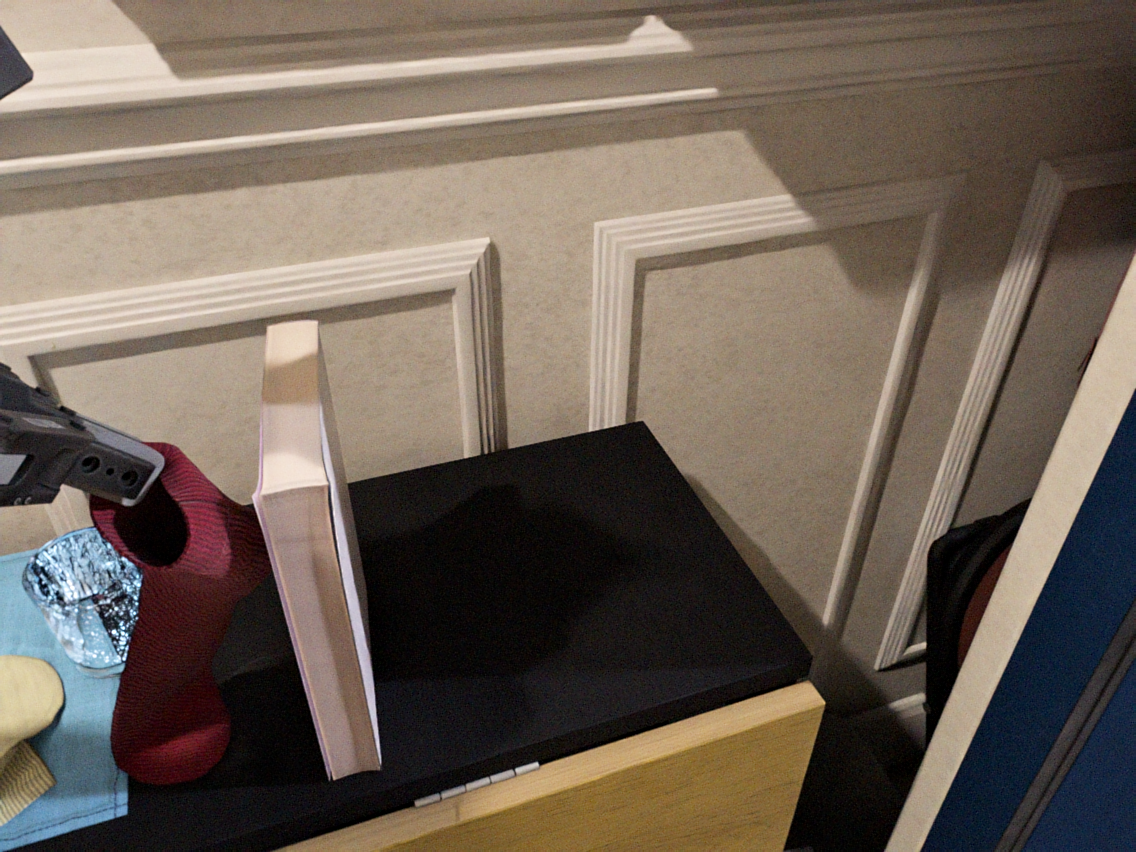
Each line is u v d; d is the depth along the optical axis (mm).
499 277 629
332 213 562
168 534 372
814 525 910
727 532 868
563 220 621
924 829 731
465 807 456
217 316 561
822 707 510
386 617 532
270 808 434
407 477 636
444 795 459
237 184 532
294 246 566
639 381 721
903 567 1023
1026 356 873
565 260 640
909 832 753
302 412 377
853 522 920
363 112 525
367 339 615
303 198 551
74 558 492
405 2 508
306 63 491
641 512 608
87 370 560
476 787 463
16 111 453
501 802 458
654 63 567
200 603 394
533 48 528
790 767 538
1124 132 756
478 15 525
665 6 560
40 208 503
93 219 516
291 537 351
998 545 965
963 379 868
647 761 478
